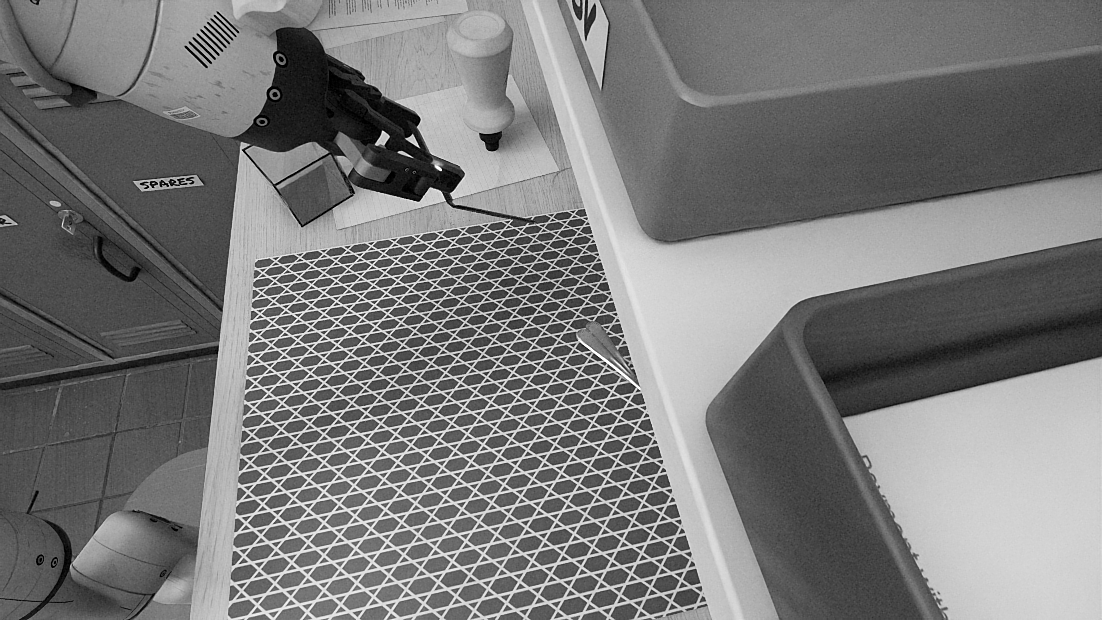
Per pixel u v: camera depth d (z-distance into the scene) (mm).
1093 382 123
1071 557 105
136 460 1238
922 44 193
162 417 1289
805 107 113
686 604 455
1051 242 153
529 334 581
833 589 82
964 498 110
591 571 467
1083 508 110
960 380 129
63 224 854
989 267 88
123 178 832
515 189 686
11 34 198
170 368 1352
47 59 217
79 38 215
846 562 77
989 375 129
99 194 848
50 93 691
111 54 225
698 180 127
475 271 621
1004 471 113
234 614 448
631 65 133
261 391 546
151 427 1277
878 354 116
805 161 130
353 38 836
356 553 472
